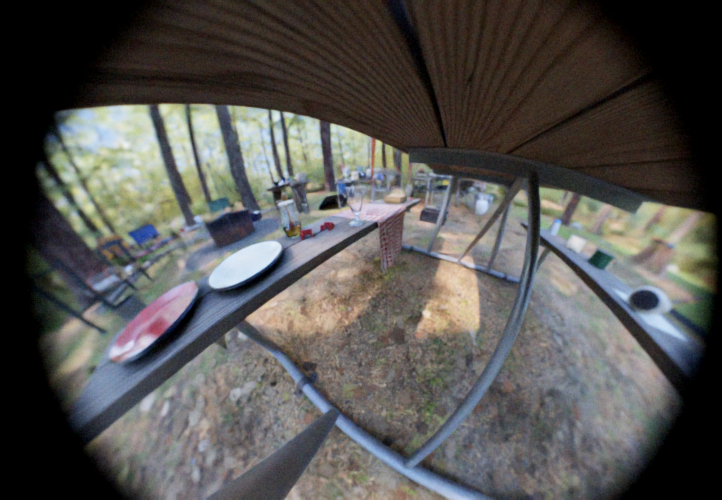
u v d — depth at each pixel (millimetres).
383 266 761
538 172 159
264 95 53
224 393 245
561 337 316
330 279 882
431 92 80
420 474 117
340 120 130
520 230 1773
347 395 337
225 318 162
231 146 2459
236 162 2809
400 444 202
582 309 369
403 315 634
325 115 111
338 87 66
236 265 289
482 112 78
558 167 113
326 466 146
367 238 1418
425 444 147
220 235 1422
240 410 219
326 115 112
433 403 294
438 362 418
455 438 188
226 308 176
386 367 425
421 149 276
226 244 1531
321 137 5389
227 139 2262
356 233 465
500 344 153
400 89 71
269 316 603
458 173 657
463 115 94
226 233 1473
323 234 460
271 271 280
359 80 60
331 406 286
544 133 65
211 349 371
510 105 52
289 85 52
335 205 3272
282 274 271
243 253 330
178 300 157
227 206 2453
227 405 216
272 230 1896
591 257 212
